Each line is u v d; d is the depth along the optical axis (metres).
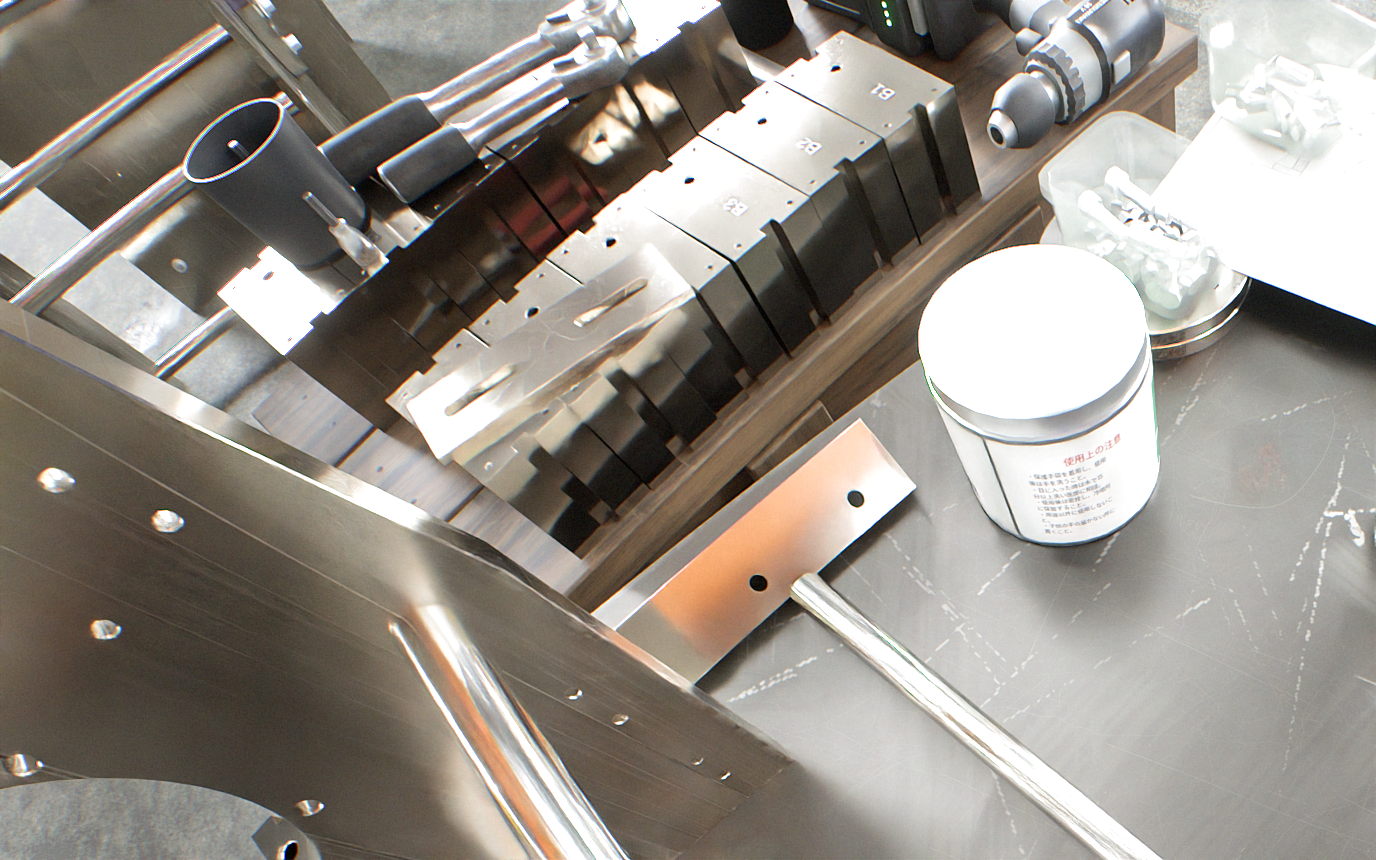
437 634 0.254
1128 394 0.436
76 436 0.156
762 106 0.516
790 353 0.556
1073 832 0.462
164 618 0.198
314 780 0.269
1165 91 0.673
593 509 0.514
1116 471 0.476
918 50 0.637
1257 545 0.531
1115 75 0.601
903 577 0.521
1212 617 0.518
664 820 0.439
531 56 0.512
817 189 0.496
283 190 0.434
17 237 1.419
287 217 0.446
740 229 0.486
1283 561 0.529
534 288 0.474
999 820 0.483
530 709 0.322
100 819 1.091
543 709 0.327
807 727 0.494
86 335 1.085
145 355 1.320
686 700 0.386
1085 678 0.506
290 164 0.430
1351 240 0.564
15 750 0.184
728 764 0.445
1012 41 0.656
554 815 0.239
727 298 0.493
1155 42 0.619
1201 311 0.545
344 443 0.543
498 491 0.447
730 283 0.489
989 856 0.477
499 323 0.467
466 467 0.441
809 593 0.489
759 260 0.493
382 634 0.253
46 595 0.170
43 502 0.158
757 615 0.497
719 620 0.486
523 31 1.538
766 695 0.499
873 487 0.511
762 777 0.477
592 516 0.509
